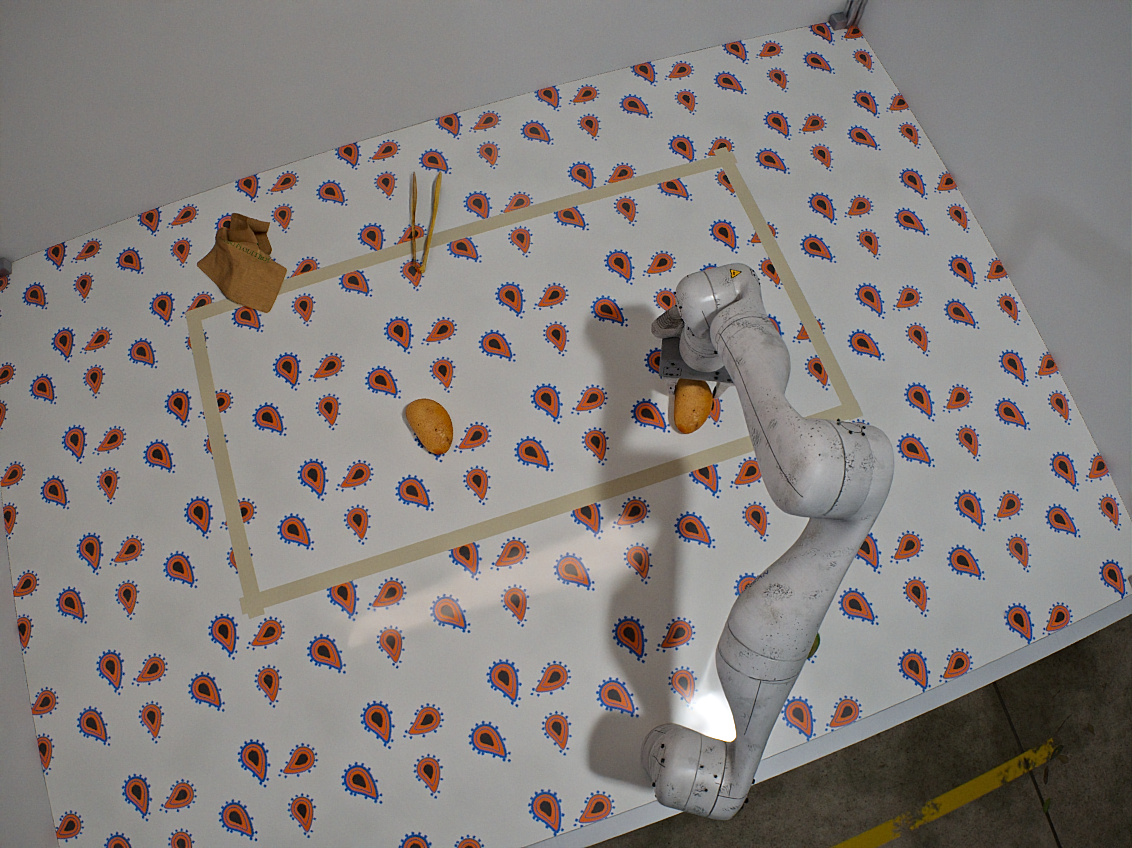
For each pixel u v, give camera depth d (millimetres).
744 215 1468
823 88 1563
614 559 1276
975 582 1260
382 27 1280
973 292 1421
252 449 1333
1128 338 1177
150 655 1228
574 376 1371
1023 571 1264
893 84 1569
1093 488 1306
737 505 1302
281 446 1335
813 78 1571
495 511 1300
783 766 1180
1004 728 1962
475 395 1361
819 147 1517
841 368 1374
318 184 1494
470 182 1492
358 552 1280
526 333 1396
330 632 1242
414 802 1164
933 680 1213
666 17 1473
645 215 1468
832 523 758
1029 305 1399
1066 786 1910
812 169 1501
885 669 1220
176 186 1451
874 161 1508
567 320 1403
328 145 1503
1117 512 1292
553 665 1226
